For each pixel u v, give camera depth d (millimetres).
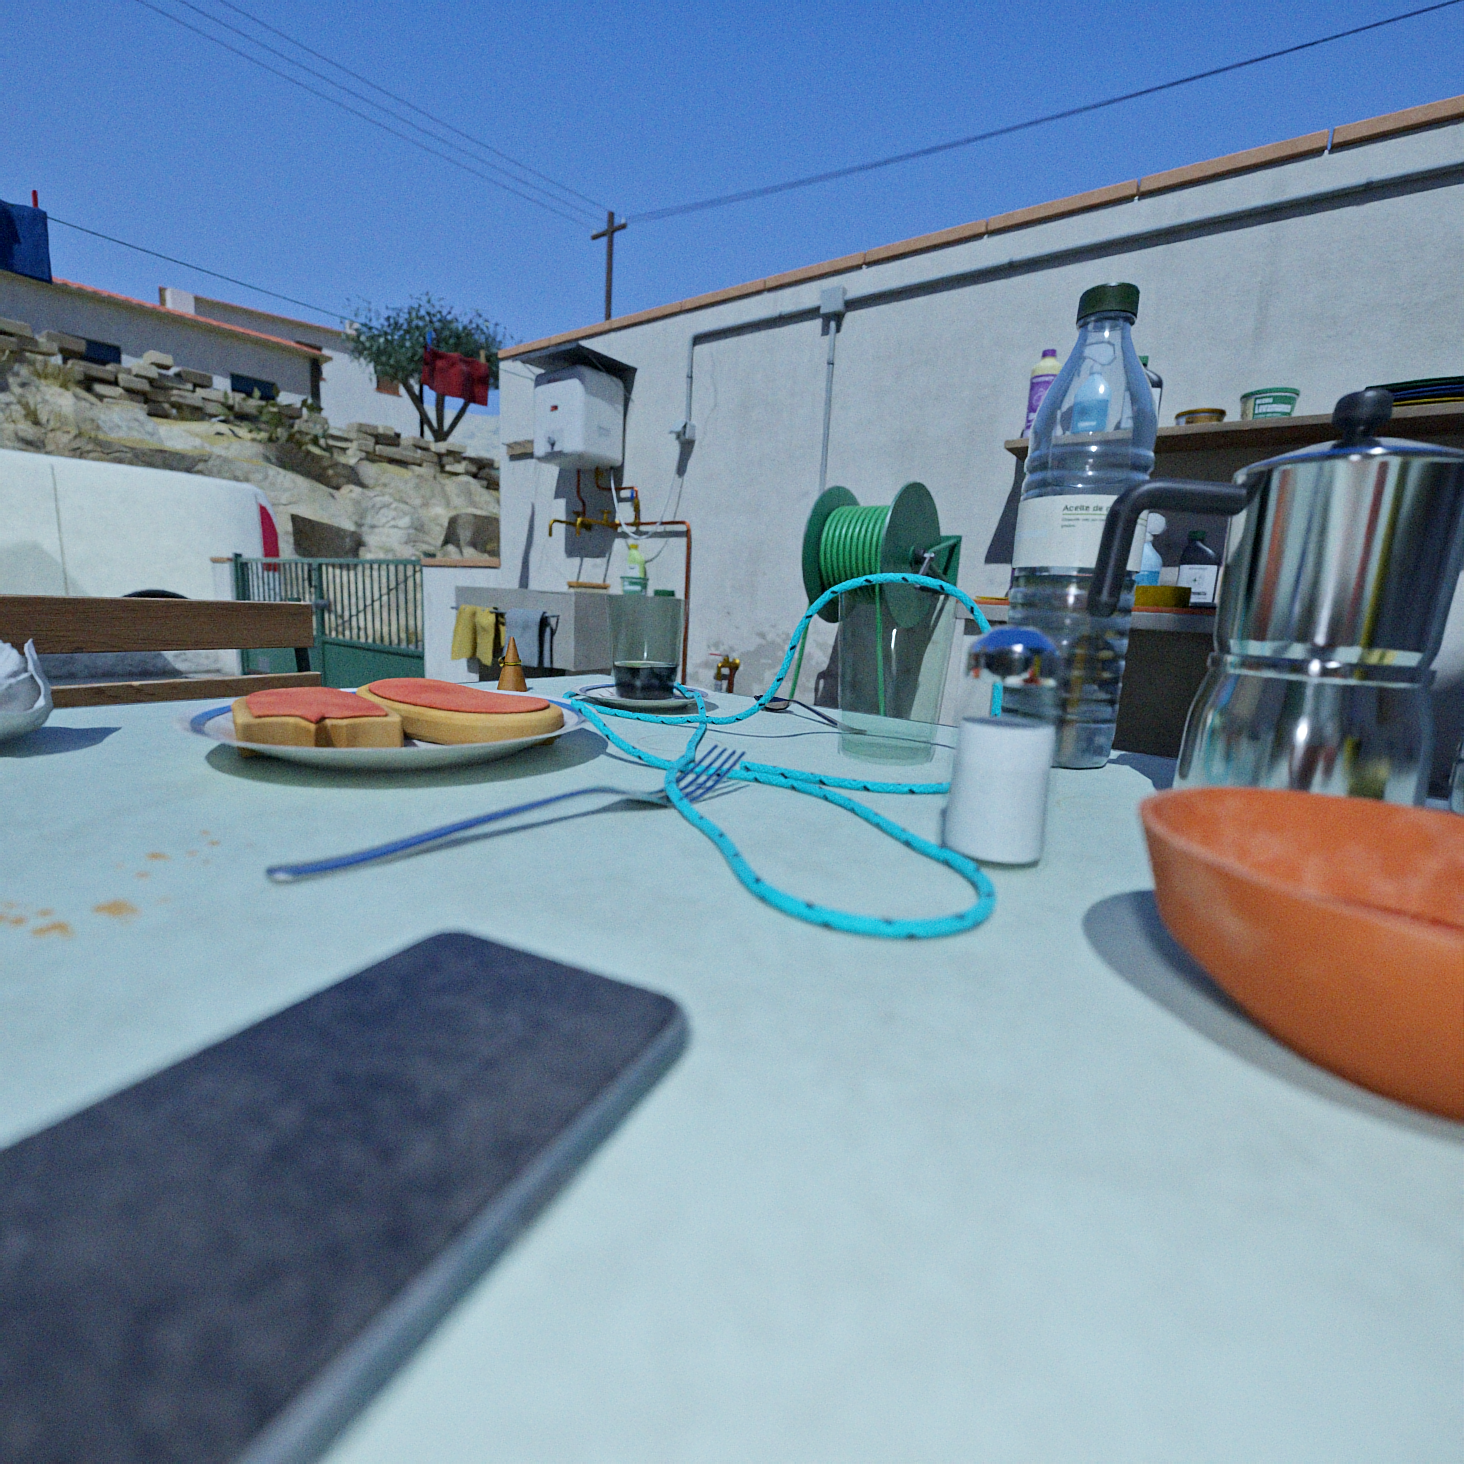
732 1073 136
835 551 2012
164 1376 69
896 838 279
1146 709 1957
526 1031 129
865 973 176
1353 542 289
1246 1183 115
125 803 273
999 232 2039
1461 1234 106
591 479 3145
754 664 2732
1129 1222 106
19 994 147
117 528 5891
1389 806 193
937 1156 117
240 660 5904
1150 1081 140
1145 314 1852
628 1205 105
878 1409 79
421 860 233
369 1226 88
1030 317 2016
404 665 4389
